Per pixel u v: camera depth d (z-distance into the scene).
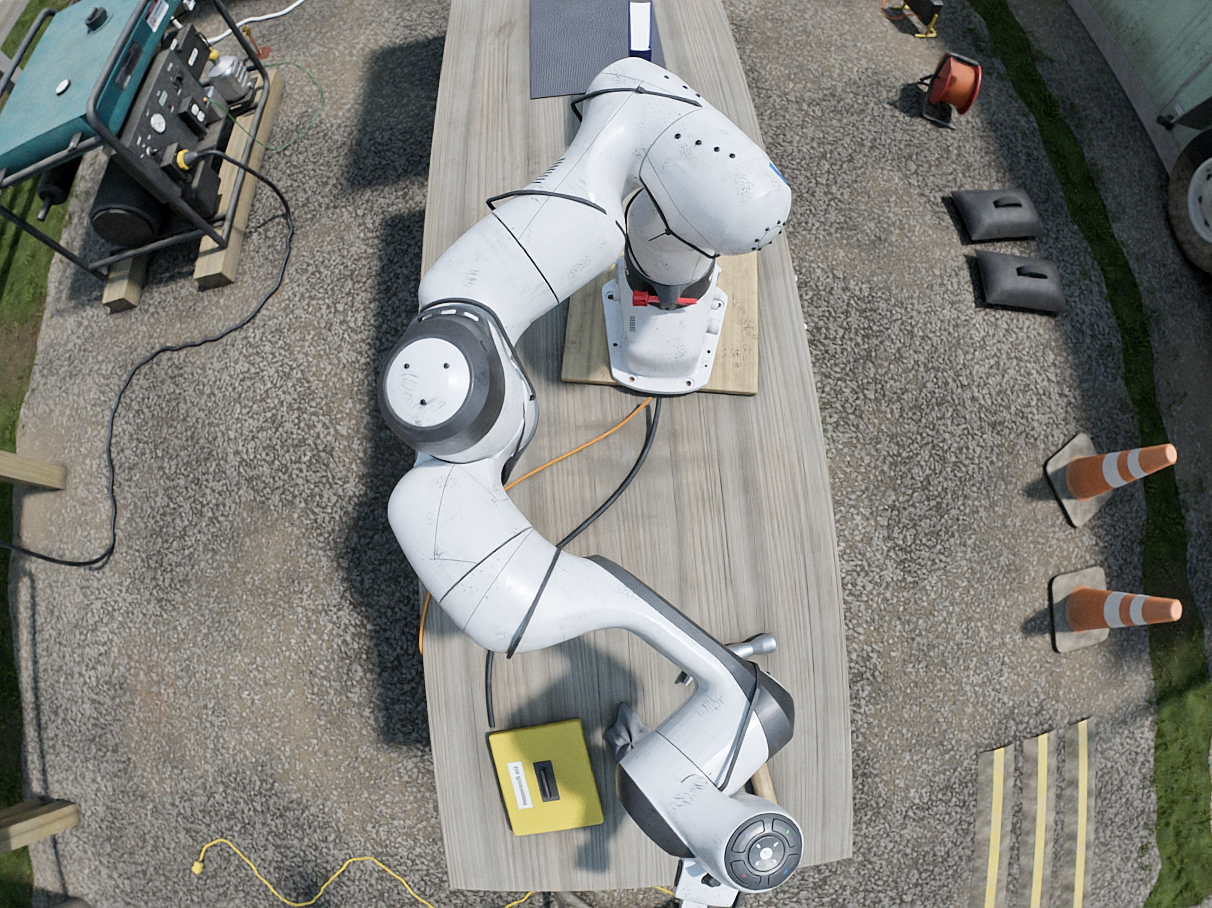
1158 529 1.658
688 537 0.812
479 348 0.444
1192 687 1.516
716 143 0.486
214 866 1.461
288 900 1.444
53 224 2.068
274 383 1.829
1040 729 1.529
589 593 0.489
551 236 0.494
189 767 1.542
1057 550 1.657
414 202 1.967
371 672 1.625
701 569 0.803
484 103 0.987
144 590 1.677
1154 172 2.019
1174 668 1.539
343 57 2.173
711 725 0.472
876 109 2.045
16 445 1.809
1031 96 2.079
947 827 1.474
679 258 0.655
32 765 1.510
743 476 0.829
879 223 1.920
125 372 1.861
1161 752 1.471
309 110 2.104
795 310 0.883
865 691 1.588
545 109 0.979
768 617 0.786
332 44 2.201
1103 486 1.538
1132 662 1.556
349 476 1.755
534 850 0.718
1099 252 1.909
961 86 1.847
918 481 1.721
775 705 0.477
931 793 1.505
